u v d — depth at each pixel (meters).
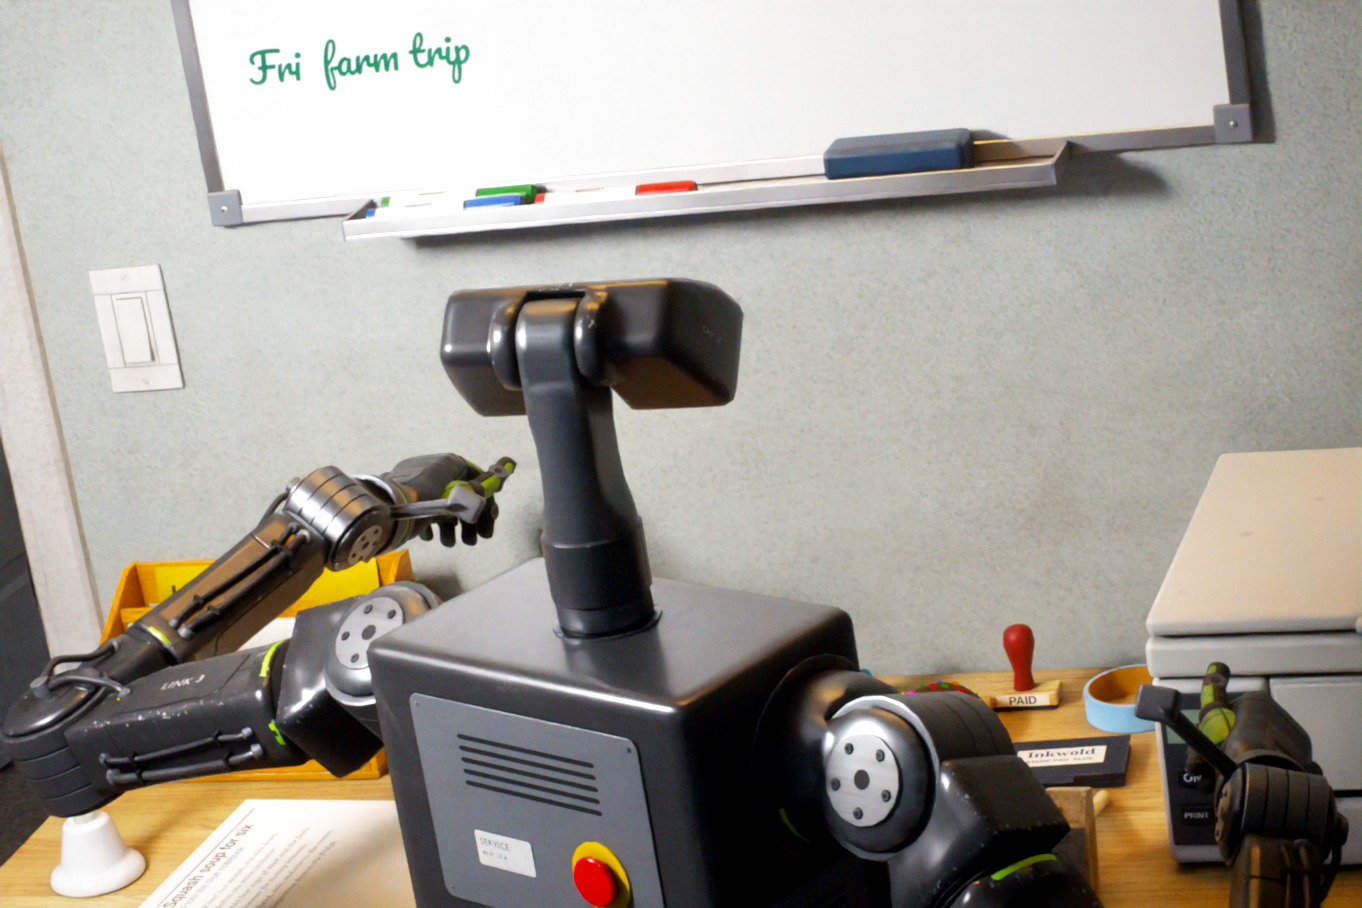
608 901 2.137
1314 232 2.770
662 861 2.107
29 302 3.088
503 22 2.877
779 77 2.831
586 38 2.863
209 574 2.641
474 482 2.863
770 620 2.160
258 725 2.398
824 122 2.834
